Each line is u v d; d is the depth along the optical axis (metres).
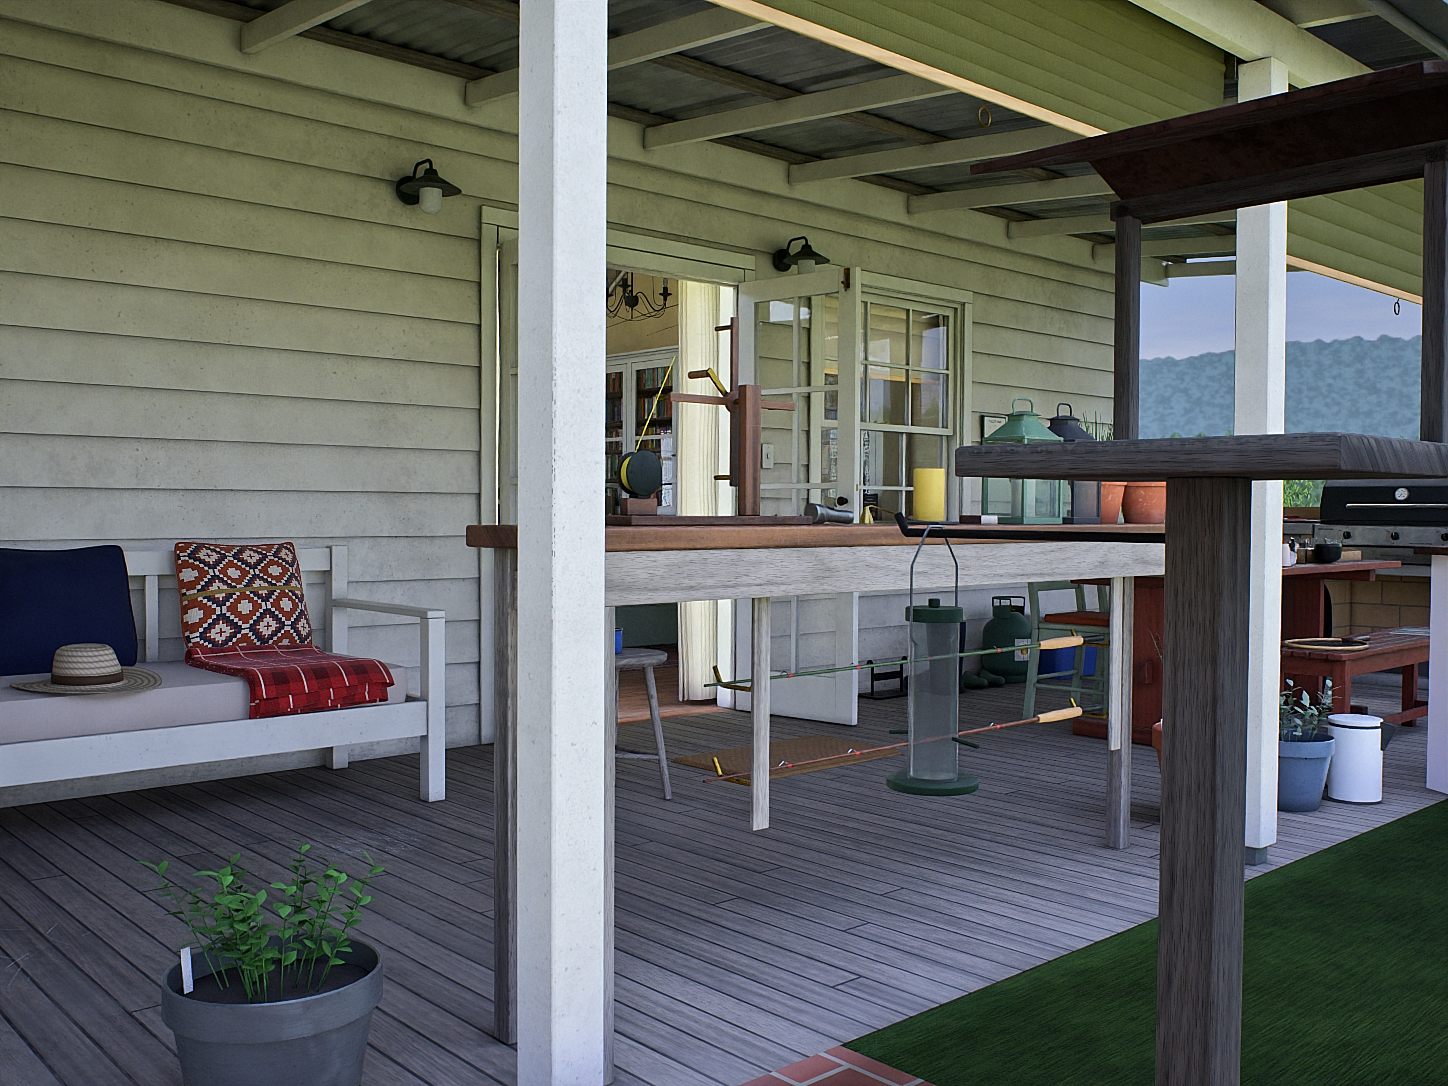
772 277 6.341
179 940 2.862
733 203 6.153
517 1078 2.184
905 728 5.736
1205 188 1.596
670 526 2.262
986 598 7.576
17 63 4.091
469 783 4.531
